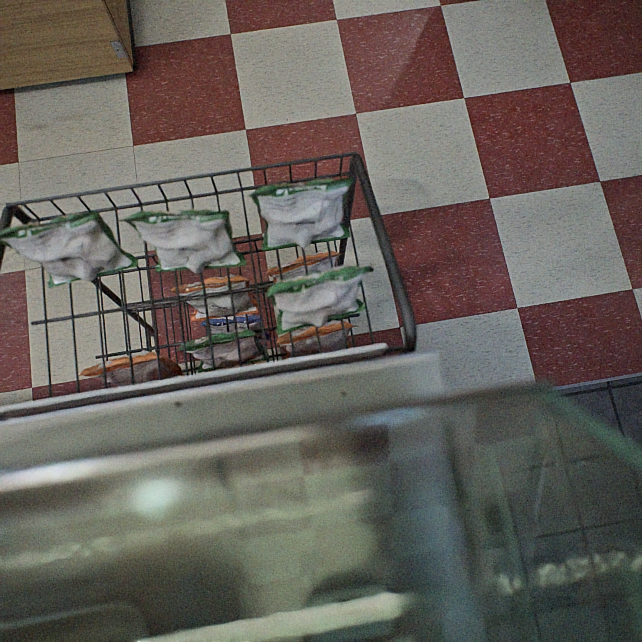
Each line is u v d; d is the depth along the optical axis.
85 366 1.527
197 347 0.916
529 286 1.593
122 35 1.534
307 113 1.703
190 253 0.786
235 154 1.670
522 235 1.626
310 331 0.920
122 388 0.623
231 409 0.594
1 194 1.633
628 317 1.577
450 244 1.617
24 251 0.722
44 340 1.541
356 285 0.744
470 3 1.796
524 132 1.699
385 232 0.730
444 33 1.770
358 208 1.638
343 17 1.778
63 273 0.799
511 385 0.299
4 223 0.781
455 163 1.673
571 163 1.678
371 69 1.739
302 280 0.683
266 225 0.804
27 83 1.585
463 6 1.793
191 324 1.556
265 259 1.600
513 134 1.697
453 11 1.789
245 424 0.591
